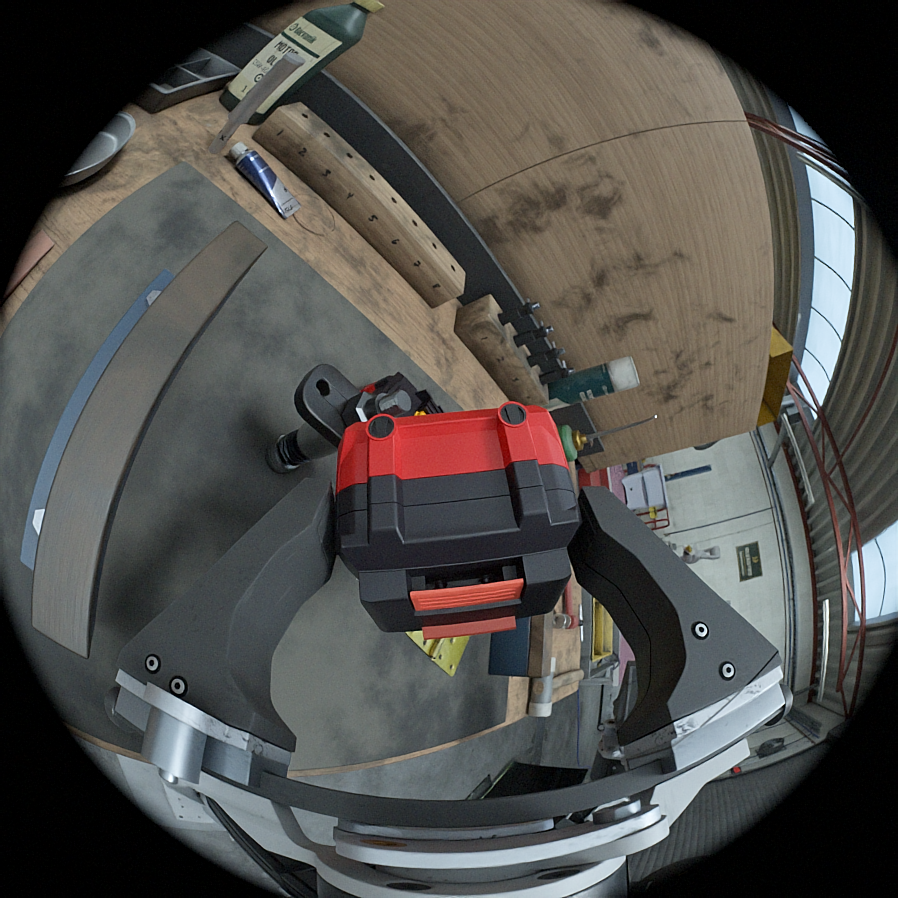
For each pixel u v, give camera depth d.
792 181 1.467
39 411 0.076
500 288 0.556
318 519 0.092
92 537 0.069
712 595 0.068
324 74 0.213
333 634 0.230
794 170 1.283
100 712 0.057
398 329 0.416
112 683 0.078
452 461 0.102
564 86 0.248
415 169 0.373
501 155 0.372
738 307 0.512
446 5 0.126
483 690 0.366
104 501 0.077
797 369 3.664
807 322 3.128
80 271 0.092
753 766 1.534
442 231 0.467
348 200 0.338
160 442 0.156
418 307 0.469
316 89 0.235
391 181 0.390
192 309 0.123
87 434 0.074
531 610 0.104
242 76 0.144
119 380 0.089
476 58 0.223
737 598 4.624
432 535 0.090
